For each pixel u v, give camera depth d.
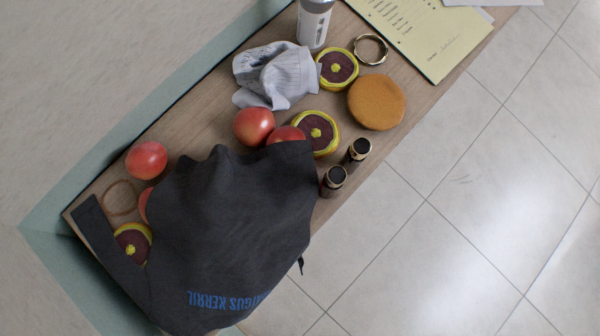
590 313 1.578
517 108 1.788
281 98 0.725
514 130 1.761
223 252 0.611
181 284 0.644
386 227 1.627
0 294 0.411
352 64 0.760
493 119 1.767
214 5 0.609
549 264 1.623
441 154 1.712
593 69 1.878
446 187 1.680
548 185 1.708
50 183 0.595
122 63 0.536
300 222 0.665
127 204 0.689
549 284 1.602
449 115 1.757
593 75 1.869
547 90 1.824
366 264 1.589
